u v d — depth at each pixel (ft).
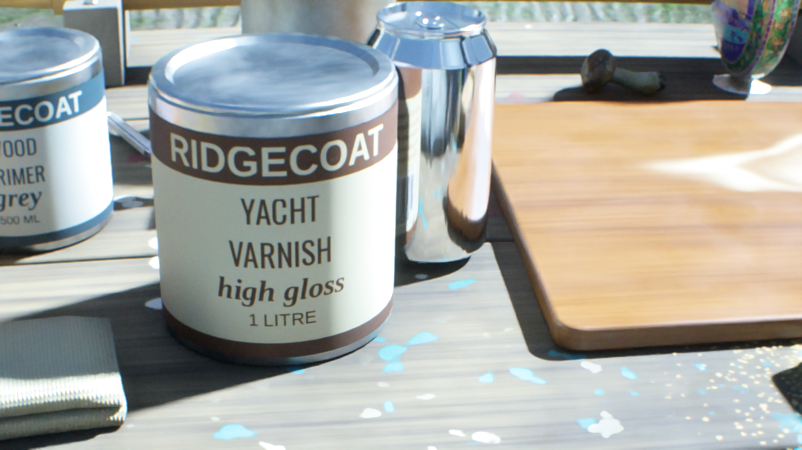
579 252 2.168
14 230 2.170
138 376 1.885
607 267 2.126
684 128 2.688
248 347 1.893
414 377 1.908
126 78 2.981
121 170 2.517
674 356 1.986
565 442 1.782
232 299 1.853
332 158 1.758
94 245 2.238
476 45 1.998
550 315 2.006
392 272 2.003
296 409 1.827
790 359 1.990
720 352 2.002
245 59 1.894
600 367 1.950
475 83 2.012
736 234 2.258
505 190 2.375
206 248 1.823
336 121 1.733
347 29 2.479
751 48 2.932
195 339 1.923
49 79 2.052
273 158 1.729
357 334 1.944
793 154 2.599
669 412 1.854
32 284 2.113
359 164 1.794
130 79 2.975
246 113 1.697
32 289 2.099
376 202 1.861
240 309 1.860
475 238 2.180
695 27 3.500
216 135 1.718
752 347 2.019
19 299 2.069
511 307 2.095
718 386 1.918
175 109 1.734
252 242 1.798
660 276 2.108
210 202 1.778
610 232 2.239
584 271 2.111
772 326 2.015
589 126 2.668
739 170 2.498
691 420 1.839
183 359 1.929
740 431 1.820
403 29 1.968
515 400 1.866
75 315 2.030
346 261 1.860
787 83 3.133
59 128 2.106
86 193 2.208
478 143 2.080
